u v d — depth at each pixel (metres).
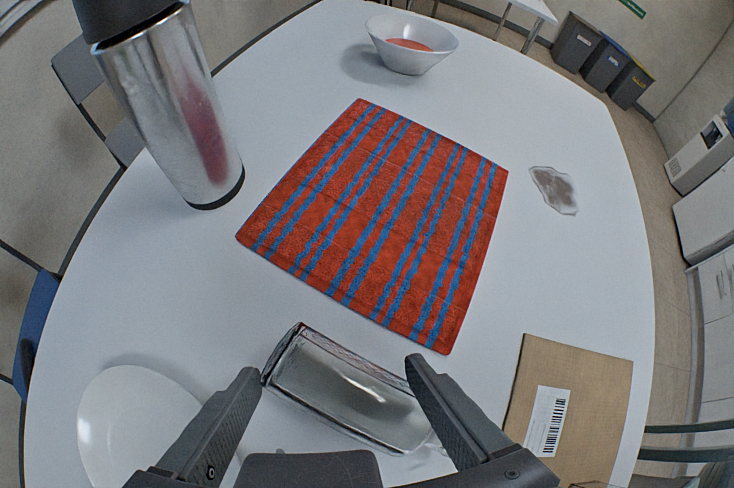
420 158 0.313
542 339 0.236
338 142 0.309
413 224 0.274
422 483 0.056
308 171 0.287
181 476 0.059
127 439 0.143
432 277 0.253
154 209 0.250
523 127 0.381
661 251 1.301
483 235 0.279
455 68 0.429
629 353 0.238
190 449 0.075
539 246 0.287
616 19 1.623
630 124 2.047
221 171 0.226
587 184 0.351
